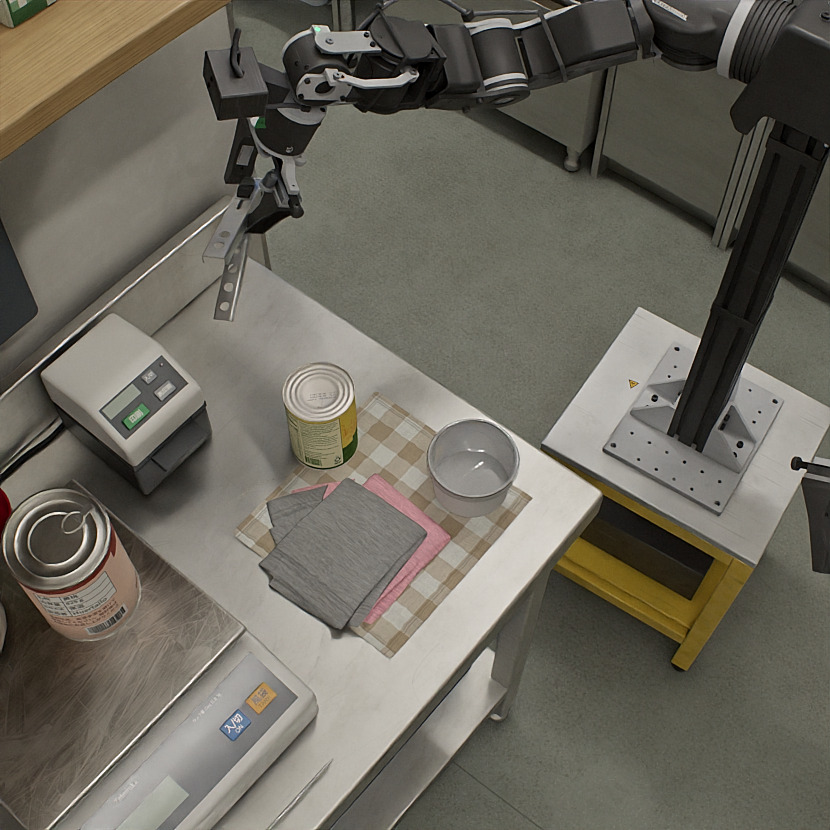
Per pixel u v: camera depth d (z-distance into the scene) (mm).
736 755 1792
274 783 1001
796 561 1998
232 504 1169
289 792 996
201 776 936
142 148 1141
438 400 1242
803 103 1003
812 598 1954
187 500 1172
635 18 1042
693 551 1738
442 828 1733
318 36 965
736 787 1760
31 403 1175
